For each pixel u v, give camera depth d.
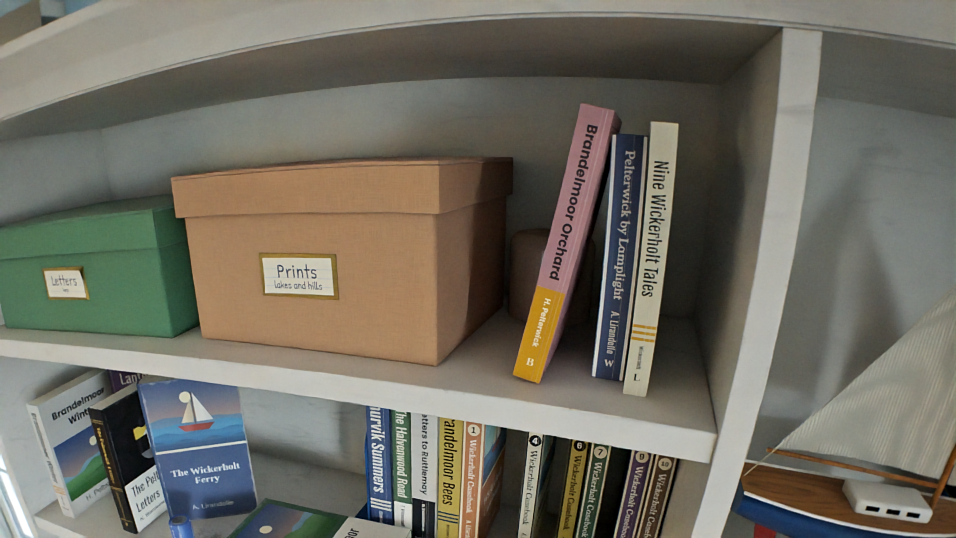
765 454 0.561
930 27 0.168
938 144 0.350
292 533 0.654
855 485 0.410
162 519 0.744
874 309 0.443
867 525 0.383
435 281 0.396
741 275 0.304
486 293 0.509
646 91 0.451
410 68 0.446
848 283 0.445
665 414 0.348
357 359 0.450
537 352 0.383
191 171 0.699
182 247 0.515
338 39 0.311
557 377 0.405
